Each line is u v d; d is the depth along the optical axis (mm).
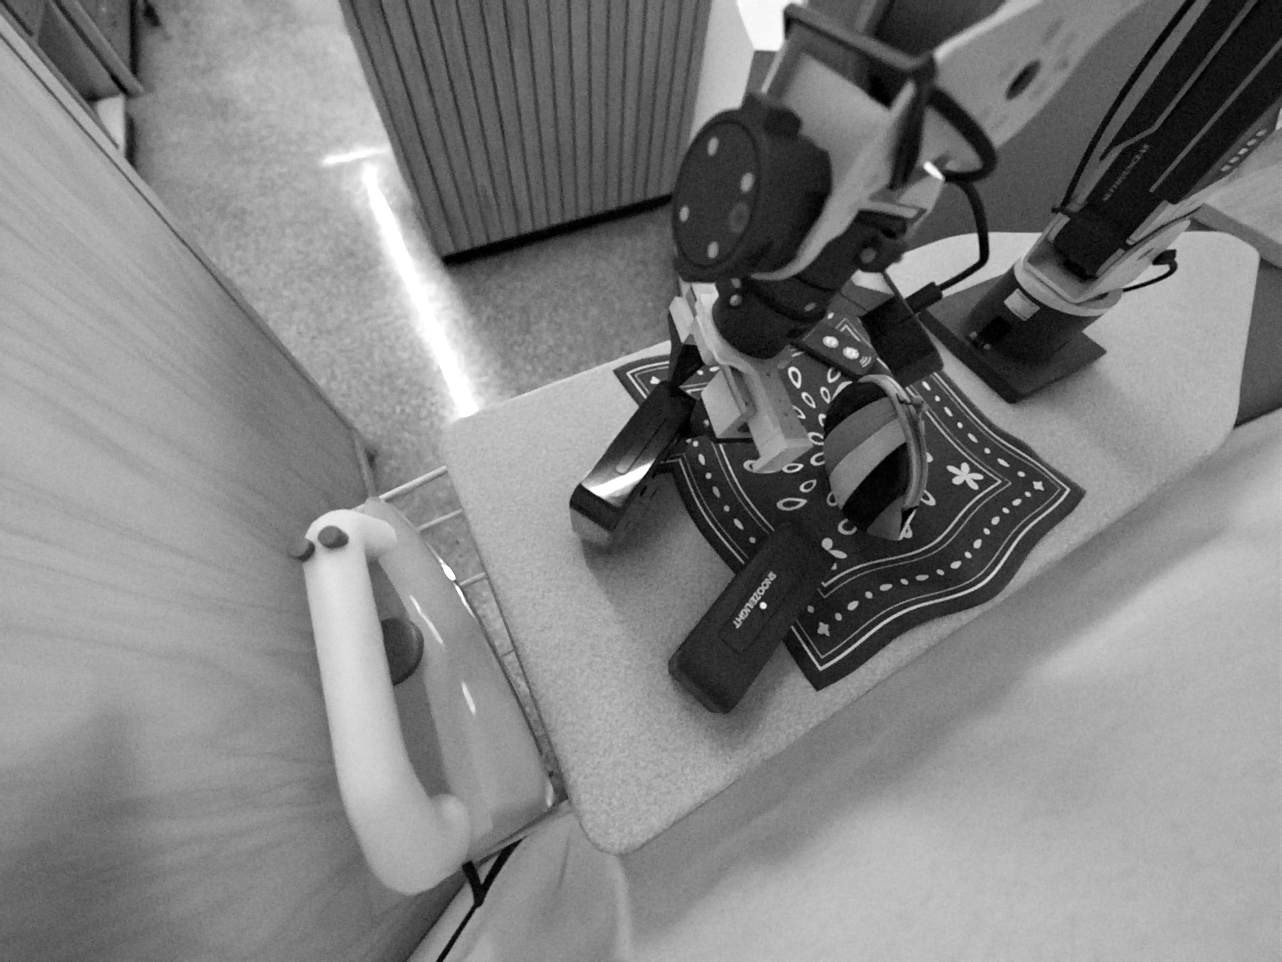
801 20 168
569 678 328
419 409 1497
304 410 983
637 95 1618
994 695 359
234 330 808
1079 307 412
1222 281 572
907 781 308
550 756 1047
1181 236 615
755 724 318
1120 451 441
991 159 166
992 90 160
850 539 387
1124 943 144
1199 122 287
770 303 250
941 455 431
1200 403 474
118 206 616
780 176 169
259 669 508
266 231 1902
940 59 142
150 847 322
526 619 346
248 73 2550
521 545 374
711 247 197
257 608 549
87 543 371
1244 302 554
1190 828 168
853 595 363
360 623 228
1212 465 689
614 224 2008
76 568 354
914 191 206
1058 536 395
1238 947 128
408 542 344
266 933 382
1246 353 833
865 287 270
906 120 156
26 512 335
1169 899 149
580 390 454
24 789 269
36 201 473
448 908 687
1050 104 1304
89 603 352
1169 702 239
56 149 539
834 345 481
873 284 276
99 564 374
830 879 255
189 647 427
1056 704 297
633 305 1767
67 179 536
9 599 301
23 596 310
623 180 1860
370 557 297
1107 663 311
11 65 523
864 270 215
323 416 1091
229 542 549
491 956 418
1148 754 213
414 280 1792
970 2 152
